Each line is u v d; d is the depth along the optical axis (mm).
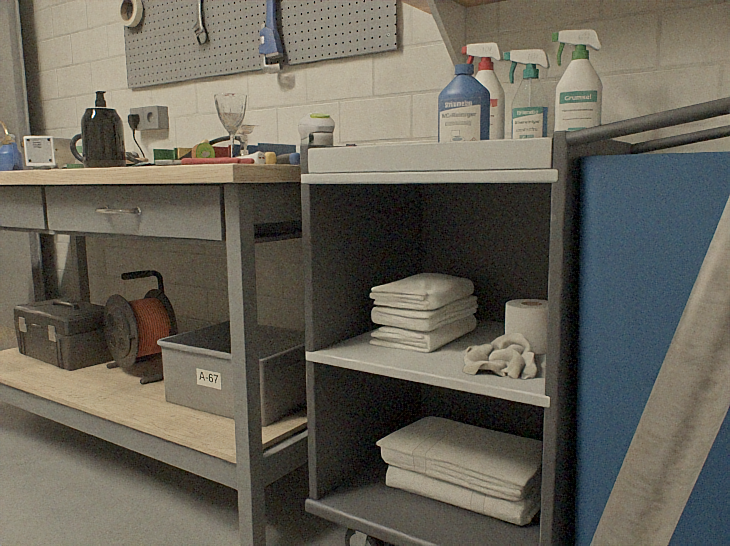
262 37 1907
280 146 1867
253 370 1371
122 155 1585
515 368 1149
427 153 1118
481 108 1160
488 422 1652
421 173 1131
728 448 935
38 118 2777
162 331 1988
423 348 1326
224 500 1703
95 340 2118
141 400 1783
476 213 1593
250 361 1361
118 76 2422
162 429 1572
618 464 1032
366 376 1519
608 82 1430
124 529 1567
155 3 2218
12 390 1985
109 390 1871
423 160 1125
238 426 1388
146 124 2291
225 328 1960
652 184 939
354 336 1463
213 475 1475
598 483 1056
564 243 1009
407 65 1713
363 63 1791
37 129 2793
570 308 1067
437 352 1323
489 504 1300
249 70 2012
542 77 1512
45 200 1725
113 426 1687
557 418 1053
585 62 1275
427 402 1752
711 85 1317
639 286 971
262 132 2042
